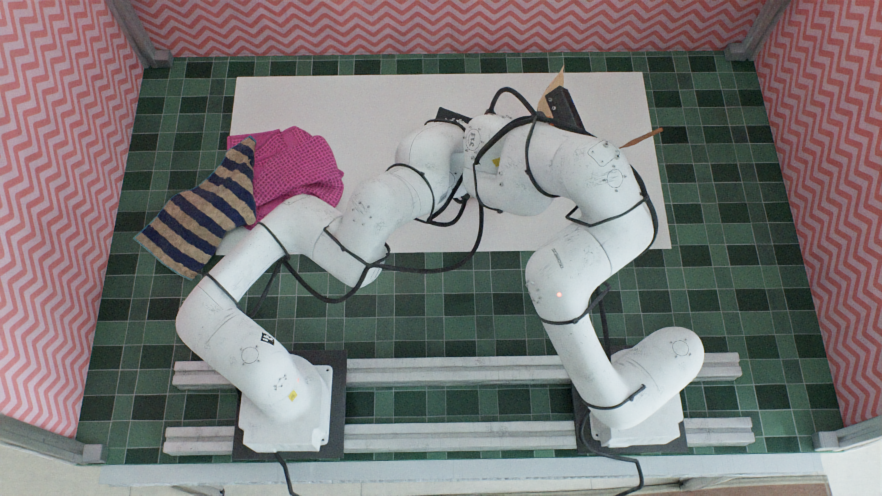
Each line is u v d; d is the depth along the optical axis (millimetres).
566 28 1452
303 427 1076
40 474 1899
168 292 1294
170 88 1479
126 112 1409
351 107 1459
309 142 1364
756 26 1439
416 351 1250
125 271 1310
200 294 941
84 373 1222
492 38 1476
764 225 1352
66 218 1169
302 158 1354
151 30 1436
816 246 1276
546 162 859
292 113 1453
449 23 1433
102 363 1240
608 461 1177
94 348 1251
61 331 1148
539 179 882
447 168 1055
